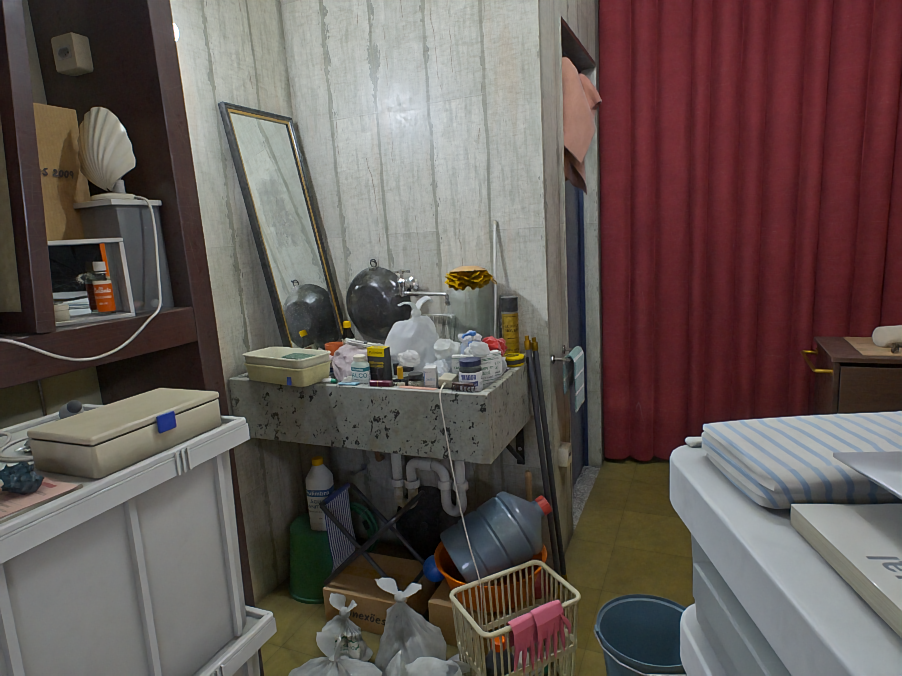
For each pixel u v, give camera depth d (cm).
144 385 140.4
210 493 83.0
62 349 103.0
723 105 249.4
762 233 259.3
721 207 258.1
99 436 68.6
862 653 26.3
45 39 131.1
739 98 251.8
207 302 132.3
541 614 141.6
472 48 185.4
